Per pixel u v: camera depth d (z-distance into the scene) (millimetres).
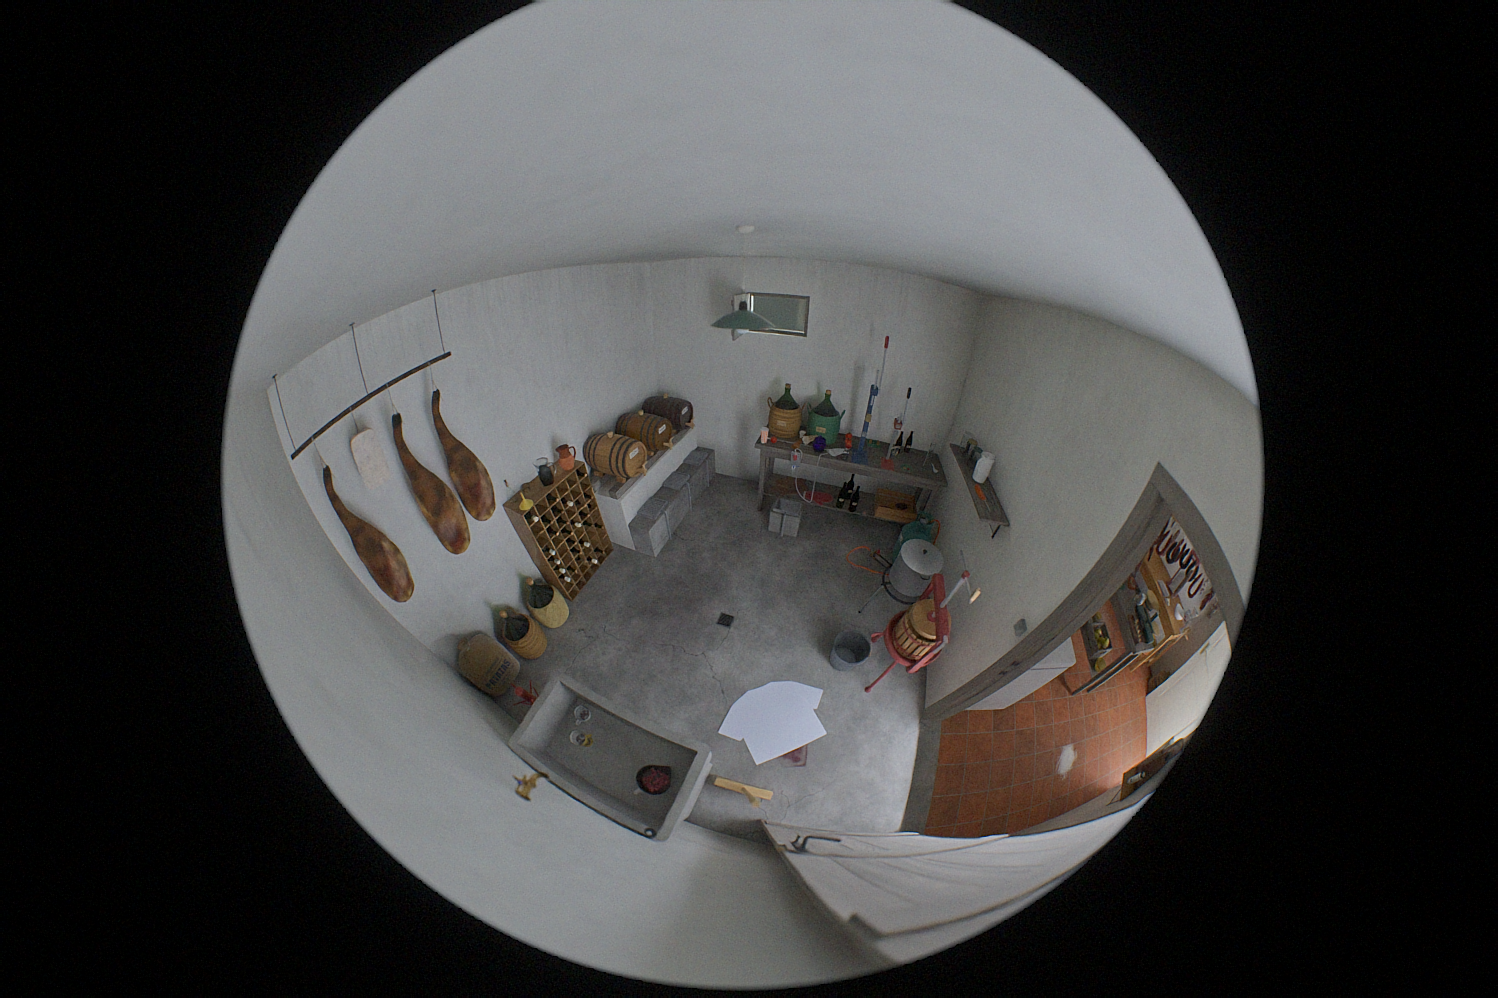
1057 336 978
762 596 2509
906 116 138
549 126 141
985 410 1929
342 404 596
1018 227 314
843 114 168
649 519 2739
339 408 582
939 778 1109
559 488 2170
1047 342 1081
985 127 97
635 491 2707
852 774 1280
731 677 1919
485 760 477
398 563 874
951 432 2646
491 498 1477
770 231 1069
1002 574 1336
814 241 1250
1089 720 891
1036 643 837
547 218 511
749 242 1458
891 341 2469
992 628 1252
